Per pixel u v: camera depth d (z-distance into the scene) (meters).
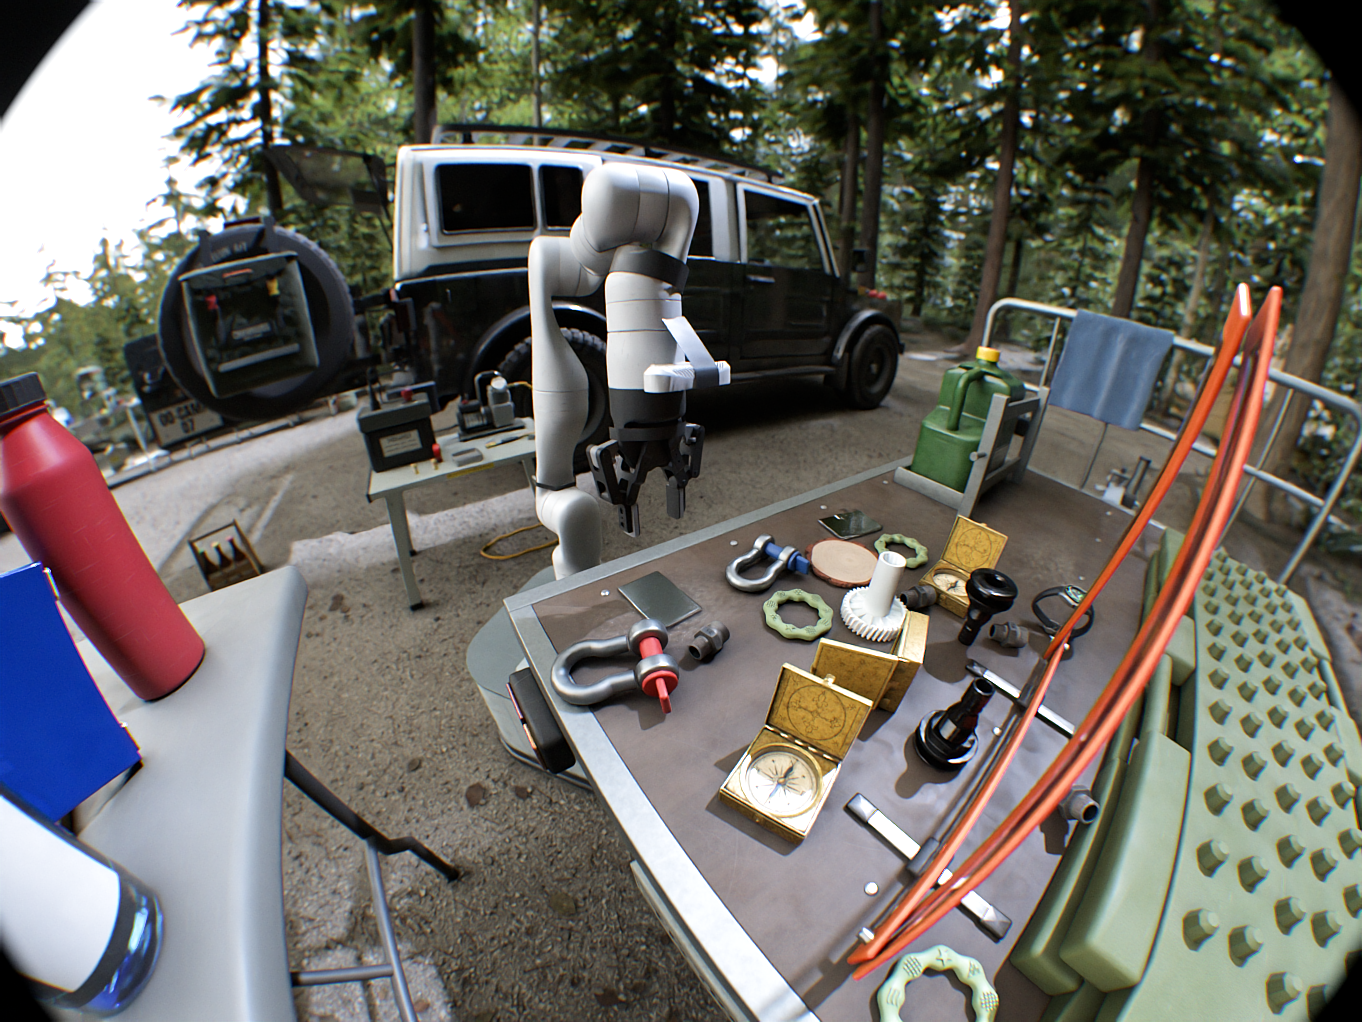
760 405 3.752
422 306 1.640
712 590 0.536
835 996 0.176
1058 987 0.136
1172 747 0.209
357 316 1.579
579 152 1.738
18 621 0.090
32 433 0.100
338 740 0.895
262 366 1.081
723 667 0.428
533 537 1.796
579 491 0.735
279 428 3.875
